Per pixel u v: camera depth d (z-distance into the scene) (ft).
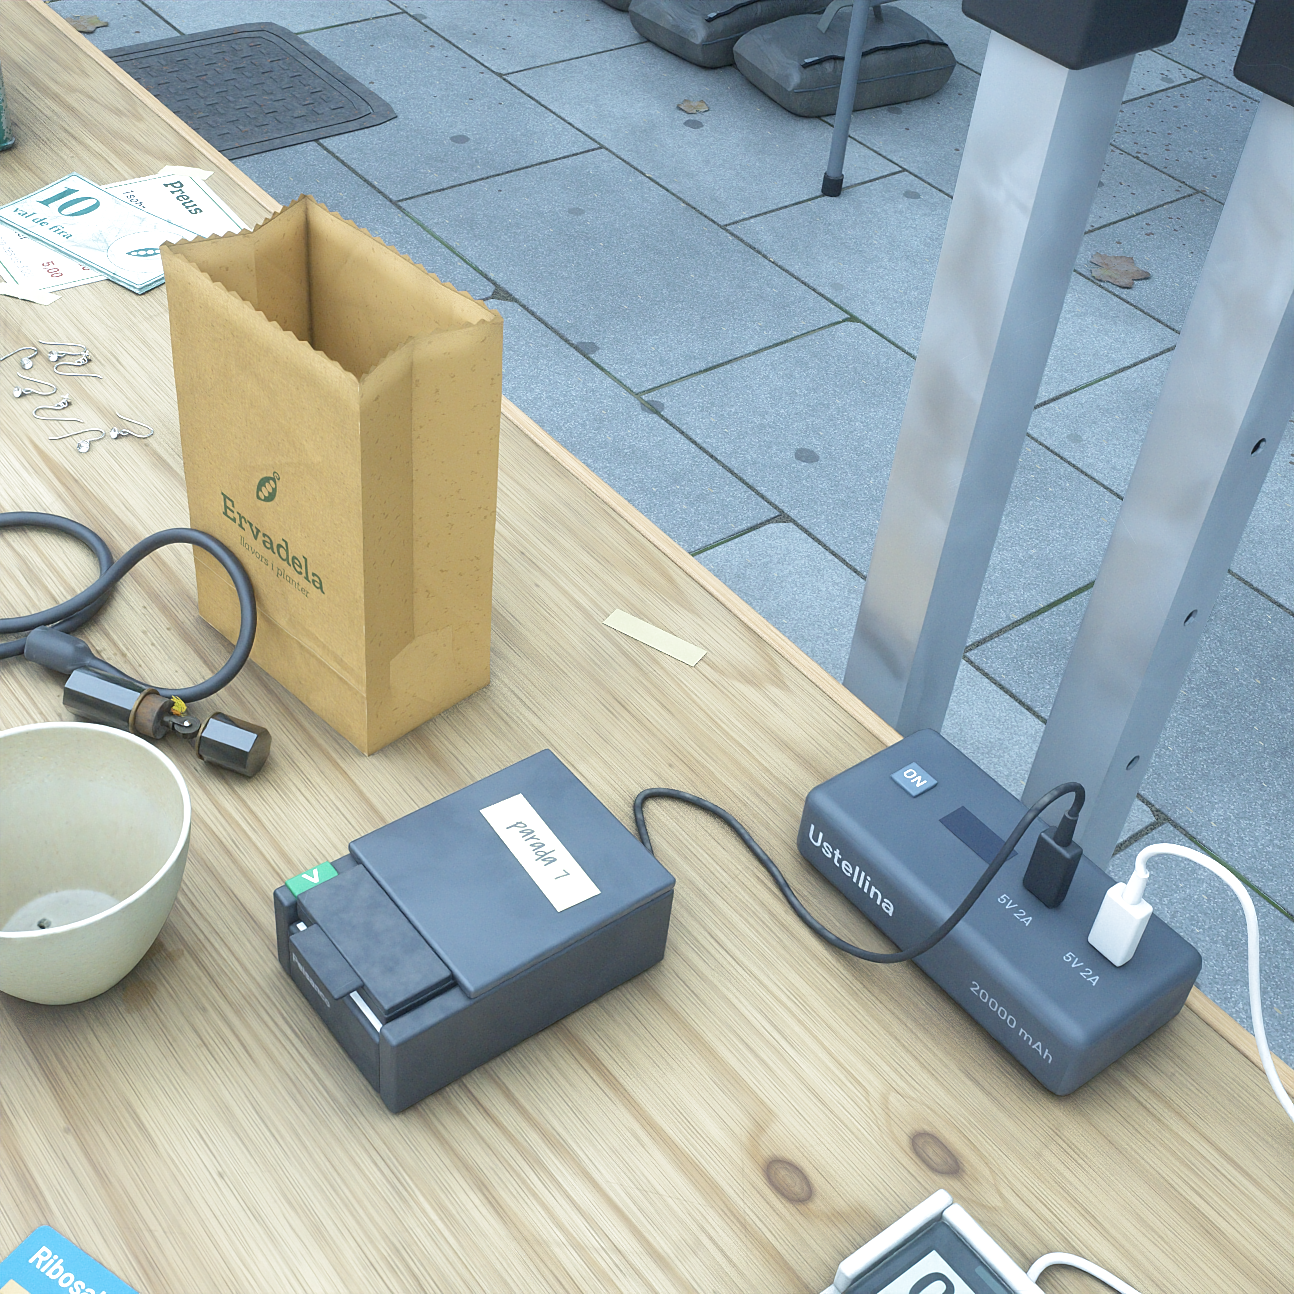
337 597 2.267
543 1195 1.931
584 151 9.198
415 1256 1.863
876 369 7.843
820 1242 1.920
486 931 1.992
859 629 2.696
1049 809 2.746
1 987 1.965
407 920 1.998
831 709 2.566
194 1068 2.011
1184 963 2.099
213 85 9.347
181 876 2.000
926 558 2.510
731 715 2.536
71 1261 1.821
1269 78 1.956
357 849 2.066
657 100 9.742
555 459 2.976
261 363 2.138
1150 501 2.354
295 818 2.310
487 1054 2.032
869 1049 2.118
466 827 2.108
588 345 7.770
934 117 9.913
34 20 4.081
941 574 2.515
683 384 7.606
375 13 10.270
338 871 2.063
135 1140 1.935
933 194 9.193
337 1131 1.967
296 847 2.273
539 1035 2.089
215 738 2.322
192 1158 1.925
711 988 2.165
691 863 2.315
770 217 8.832
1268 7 1.926
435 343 2.105
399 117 9.286
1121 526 2.411
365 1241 1.871
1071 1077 2.043
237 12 10.098
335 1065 2.031
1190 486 2.291
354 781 2.370
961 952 2.109
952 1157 2.016
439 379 2.143
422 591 2.357
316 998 2.050
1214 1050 2.166
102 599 2.568
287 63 9.641
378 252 2.253
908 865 2.172
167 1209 1.877
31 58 3.931
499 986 1.963
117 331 3.138
